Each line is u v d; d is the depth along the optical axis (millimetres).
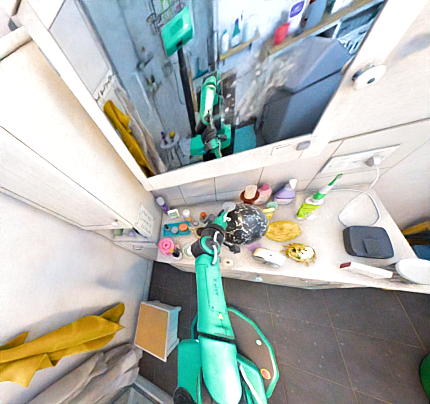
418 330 791
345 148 481
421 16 261
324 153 509
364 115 401
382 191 619
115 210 597
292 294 1096
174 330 1242
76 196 489
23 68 329
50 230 758
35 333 676
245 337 962
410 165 500
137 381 1286
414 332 794
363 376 813
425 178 532
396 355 792
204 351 252
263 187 655
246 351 932
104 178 548
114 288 1185
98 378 849
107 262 1127
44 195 548
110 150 587
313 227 615
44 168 370
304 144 352
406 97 355
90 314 960
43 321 709
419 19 264
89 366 814
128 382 1064
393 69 320
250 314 1167
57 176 394
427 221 693
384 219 524
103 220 697
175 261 872
